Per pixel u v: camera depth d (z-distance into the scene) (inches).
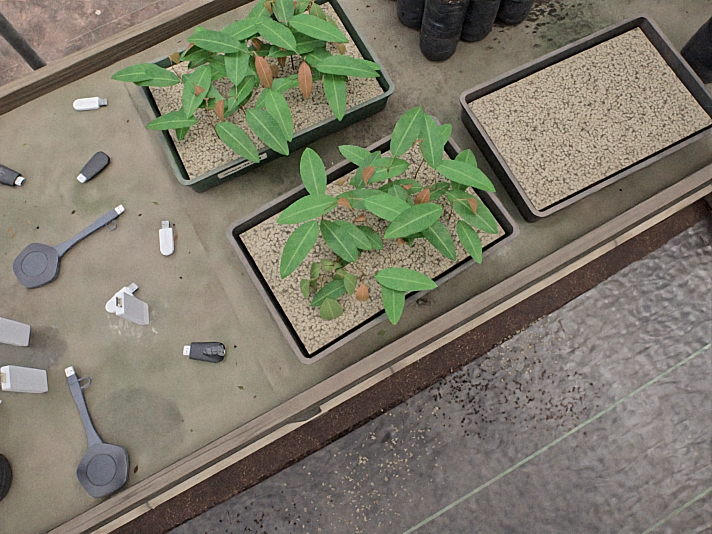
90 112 35.54
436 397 60.29
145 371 30.84
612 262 64.57
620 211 33.16
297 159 34.57
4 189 34.26
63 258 32.85
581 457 58.33
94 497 28.41
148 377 30.77
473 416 59.68
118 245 33.02
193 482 47.31
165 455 29.45
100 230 33.32
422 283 27.58
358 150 29.97
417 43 36.88
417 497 57.38
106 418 30.10
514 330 62.38
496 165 32.79
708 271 64.09
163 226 32.96
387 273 27.97
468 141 34.71
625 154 32.27
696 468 57.79
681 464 57.94
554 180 31.79
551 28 37.24
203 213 33.53
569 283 63.89
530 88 33.58
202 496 57.66
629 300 63.21
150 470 29.27
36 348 31.15
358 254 29.35
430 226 28.45
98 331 31.42
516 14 36.00
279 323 28.94
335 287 28.34
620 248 65.06
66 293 32.17
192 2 36.36
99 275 32.48
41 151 35.00
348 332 30.15
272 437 48.28
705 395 59.96
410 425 59.46
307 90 30.40
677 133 32.60
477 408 59.92
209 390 30.48
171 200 33.72
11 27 34.96
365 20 37.50
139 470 29.29
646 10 37.55
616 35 35.04
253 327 31.32
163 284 32.22
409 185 28.94
